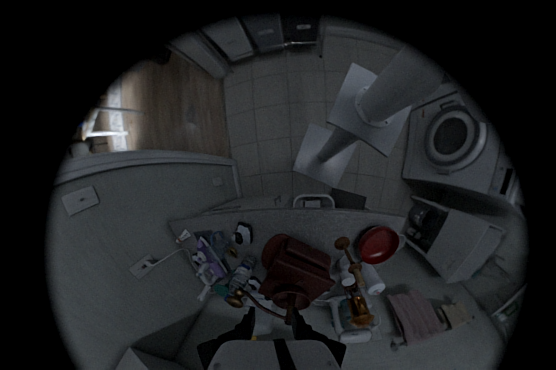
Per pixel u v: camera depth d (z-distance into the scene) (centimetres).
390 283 74.4
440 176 39.1
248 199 91.6
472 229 28.7
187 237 45.1
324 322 58.5
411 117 40.5
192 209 57.9
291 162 92.6
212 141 82.0
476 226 25.5
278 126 73.4
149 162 26.1
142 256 31.3
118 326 16.7
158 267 38.9
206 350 7.2
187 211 54.5
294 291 28.3
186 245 50.0
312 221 35.2
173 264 47.4
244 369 5.2
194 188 56.5
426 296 56.7
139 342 22.8
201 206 64.9
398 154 67.6
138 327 24.6
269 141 82.3
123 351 14.8
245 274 39.1
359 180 92.2
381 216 30.2
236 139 81.7
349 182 95.4
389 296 57.2
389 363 33.1
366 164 81.9
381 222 31.3
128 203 23.2
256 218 36.9
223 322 59.6
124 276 23.2
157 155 28.7
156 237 37.7
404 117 13.8
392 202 96.7
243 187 111.7
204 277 42.8
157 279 38.0
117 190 17.7
